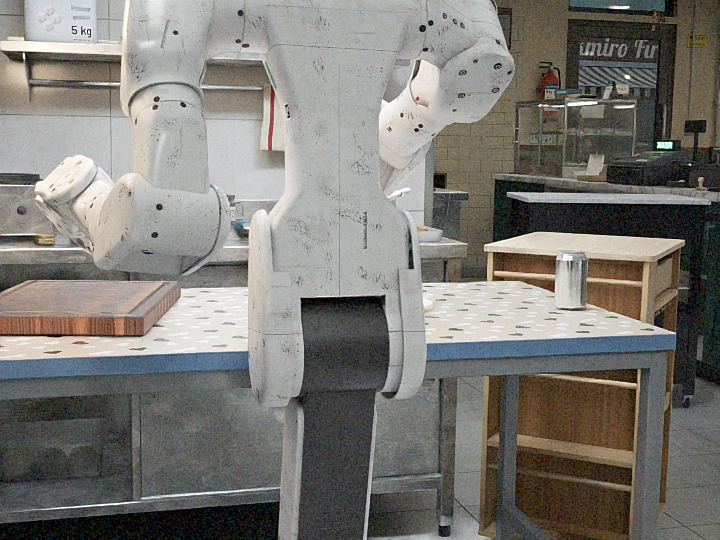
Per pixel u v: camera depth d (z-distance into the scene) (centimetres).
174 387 161.3
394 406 279.6
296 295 129.5
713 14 873.4
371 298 135.8
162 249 115.3
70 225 144.3
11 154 306.5
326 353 129.1
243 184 326.1
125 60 117.5
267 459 269.7
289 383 127.7
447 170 828.7
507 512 249.5
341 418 134.5
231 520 297.4
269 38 129.5
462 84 141.6
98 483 275.3
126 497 264.9
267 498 270.9
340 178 131.0
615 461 252.2
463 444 376.2
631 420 258.8
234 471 267.8
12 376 153.4
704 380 485.7
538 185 651.5
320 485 137.2
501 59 138.6
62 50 279.9
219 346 165.4
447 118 149.6
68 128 309.8
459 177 832.3
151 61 117.2
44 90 306.5
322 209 130.4
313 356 128.7
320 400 132.8
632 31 858.2
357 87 131.5
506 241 272.3
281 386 127.7
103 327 171.6
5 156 306.1
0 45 275.6
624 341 180.7
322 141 130.3
